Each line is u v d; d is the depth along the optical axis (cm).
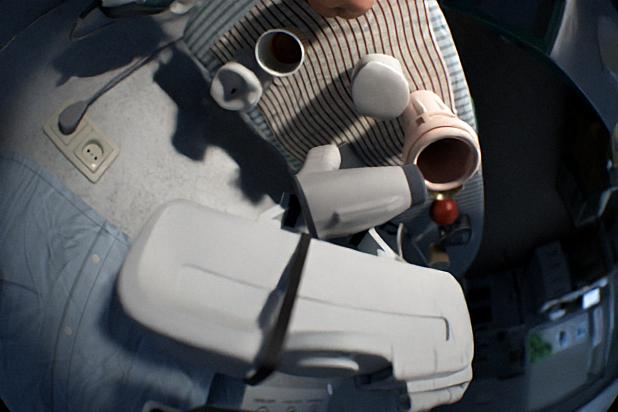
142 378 18.0
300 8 24.4
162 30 41.4
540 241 177.8
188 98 46.5
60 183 16.4
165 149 40.0
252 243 11.1
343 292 10.6
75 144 24.1
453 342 9.7
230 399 27.9
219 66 32.9
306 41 26.3
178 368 22.1
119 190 31.0
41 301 11.5
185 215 10.8
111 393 13.4
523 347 135.5
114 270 20.5
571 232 152.6
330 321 9.5
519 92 87.2
